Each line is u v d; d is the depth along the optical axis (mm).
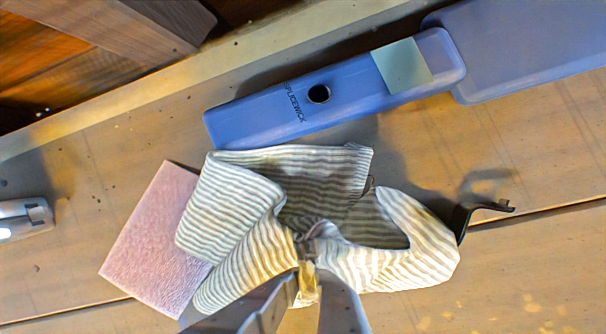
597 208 139
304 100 142
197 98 186
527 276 146
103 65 396
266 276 127
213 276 148
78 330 212
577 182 141
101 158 204
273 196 164
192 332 69
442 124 154
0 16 252
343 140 166
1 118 409
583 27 124
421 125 156
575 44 125
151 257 193
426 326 158
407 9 156
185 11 225
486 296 151
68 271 213
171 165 189
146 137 195
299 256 107
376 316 164
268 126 146
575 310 142
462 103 143
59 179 213
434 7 153
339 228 147
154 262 192
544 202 144
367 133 163
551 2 126
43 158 216
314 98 140
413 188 158
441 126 154
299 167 167
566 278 143
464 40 134
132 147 198
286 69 172
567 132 141
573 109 140
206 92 185
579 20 124
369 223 132
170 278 190
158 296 192
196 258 185
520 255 147
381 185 162
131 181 199
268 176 172
